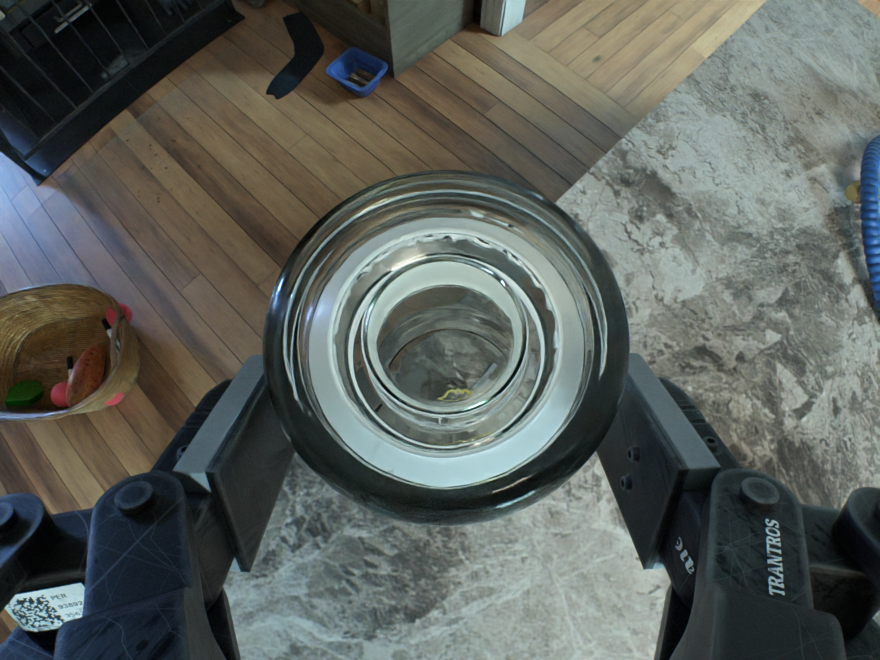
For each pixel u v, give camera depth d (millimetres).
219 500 66
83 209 1304
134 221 1292
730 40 366
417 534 266
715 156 333
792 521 52
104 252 1268
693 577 60
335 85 1414
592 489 273
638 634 251
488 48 1458
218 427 72
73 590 51
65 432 1137
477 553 264
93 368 1100
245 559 72
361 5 1306
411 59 1405
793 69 361
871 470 274
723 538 51
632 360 91
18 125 1389
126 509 53
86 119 1387
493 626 253
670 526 68
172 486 59
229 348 1200
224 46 1462
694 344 296
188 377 1180
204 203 1306
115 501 54
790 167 333
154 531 52
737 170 330
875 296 295
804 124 345
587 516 269
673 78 1444
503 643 251
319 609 254
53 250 1270
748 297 304
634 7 1529
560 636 252
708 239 315
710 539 51
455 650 250
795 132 342
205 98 1404
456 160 1345
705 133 338
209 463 65
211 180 1326
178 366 1187
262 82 1418
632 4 1533
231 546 70
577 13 1511
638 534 76
